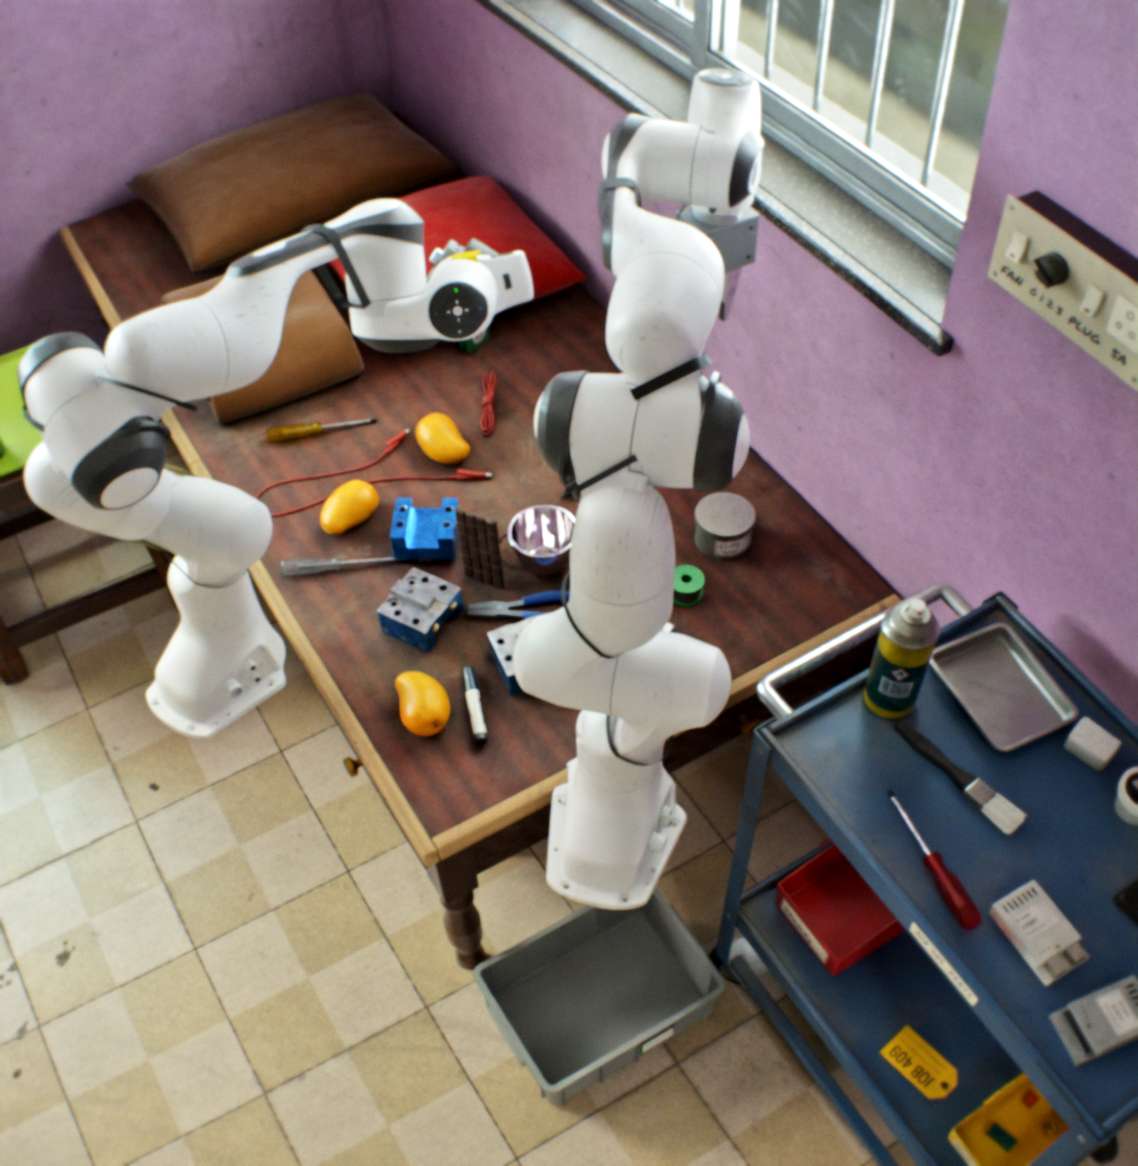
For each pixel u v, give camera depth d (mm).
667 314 1229
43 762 2443
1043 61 1270
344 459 2214
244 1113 2004
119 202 2773
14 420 2307
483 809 1771
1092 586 1584
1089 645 1639
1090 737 1478
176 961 2176
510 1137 1976
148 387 1311
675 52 2075
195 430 2274
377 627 1978
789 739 1524
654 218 1331
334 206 2583
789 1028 1940
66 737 2479
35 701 2536
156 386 1314
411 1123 1993
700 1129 1975
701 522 2014
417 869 2284
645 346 1237
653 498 1274
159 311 1328
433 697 1818
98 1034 2090
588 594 1326
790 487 2161
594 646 1385
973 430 1664
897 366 1749
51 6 2377
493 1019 1996
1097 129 1251
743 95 1444
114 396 1322
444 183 2756
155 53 2571
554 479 2169
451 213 2446
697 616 1976
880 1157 1806
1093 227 1320
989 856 1416
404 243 1481
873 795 1472
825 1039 1778
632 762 1557
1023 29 1272
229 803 2378
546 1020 2097
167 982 2151
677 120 1963
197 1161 1953
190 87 2671
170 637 2632
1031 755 1498
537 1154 1957
